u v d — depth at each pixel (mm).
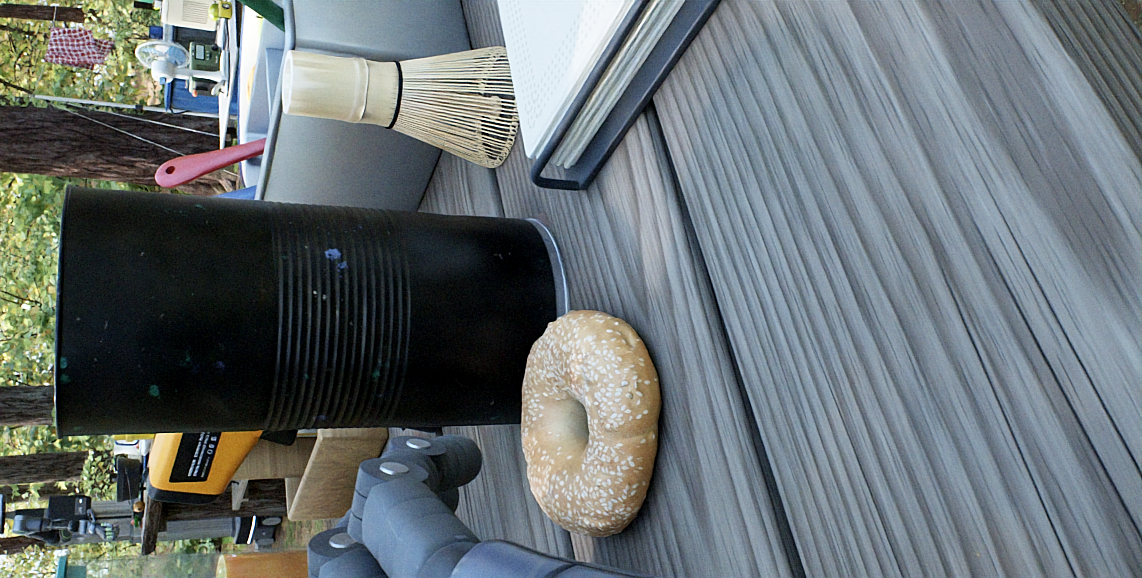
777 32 293
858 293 257
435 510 171
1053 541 202
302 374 377
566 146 398
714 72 324
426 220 420
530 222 448
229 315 360
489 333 404
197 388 363
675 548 337
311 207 406
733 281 310
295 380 377
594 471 348
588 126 391
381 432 692
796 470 278
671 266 345
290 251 377
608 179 392
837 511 262
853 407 257
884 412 247
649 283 359
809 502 273
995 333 216
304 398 384
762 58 299
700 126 330
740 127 309
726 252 314
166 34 5797
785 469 283
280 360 371
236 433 529
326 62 457
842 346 262
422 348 393
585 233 410
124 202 367
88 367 343
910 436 239
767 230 294
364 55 518
